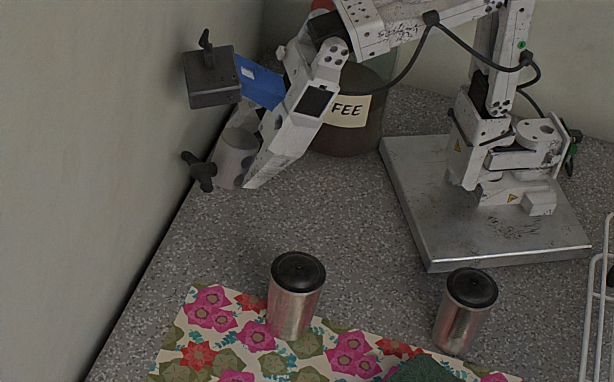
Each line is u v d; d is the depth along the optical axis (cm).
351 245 88.3
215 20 89.0
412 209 89.6
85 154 64.7
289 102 78.3
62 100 58.2
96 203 69.8
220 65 76.5
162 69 76.8
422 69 105.7
